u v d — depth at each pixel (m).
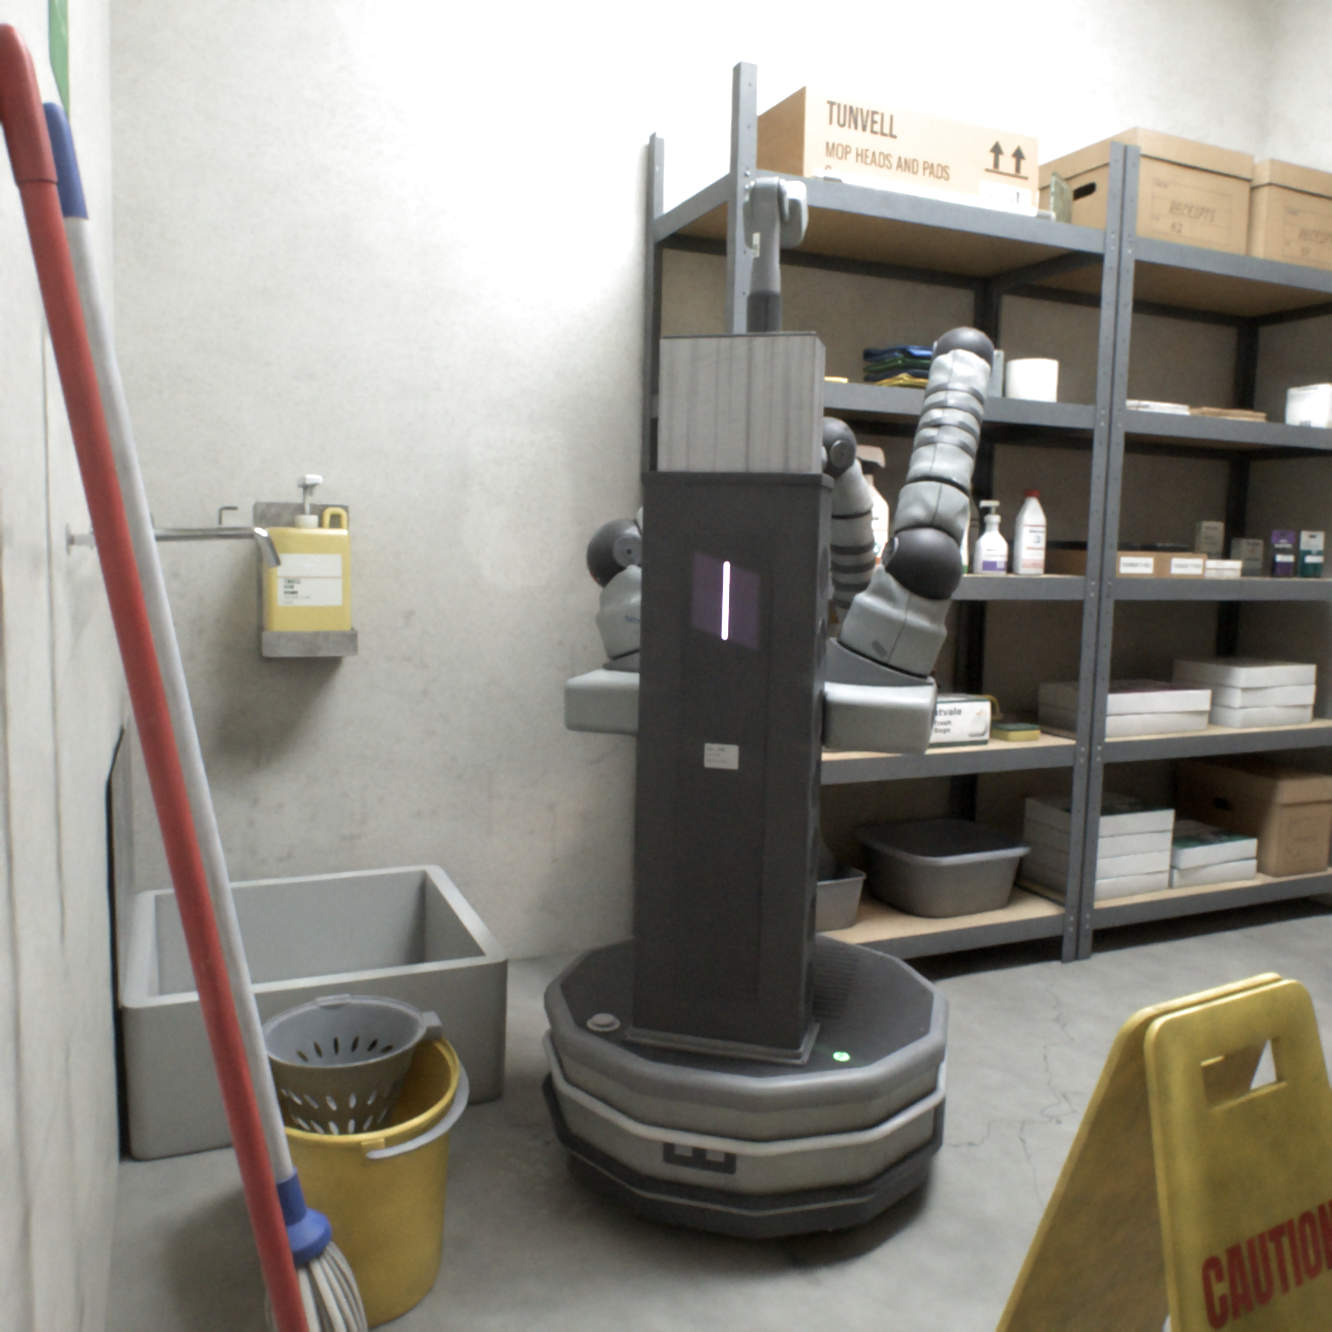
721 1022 1.549
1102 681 2.585
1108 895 2.730
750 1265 1.504
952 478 1.699
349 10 2.225
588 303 2.484
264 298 2.220
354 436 2.316
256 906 2.278
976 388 1.784
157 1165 1.703
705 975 1.546
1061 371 3.022
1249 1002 0.901
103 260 1.827
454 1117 1.399
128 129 2.095
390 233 2.302
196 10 2.118
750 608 1.482
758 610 1.479
